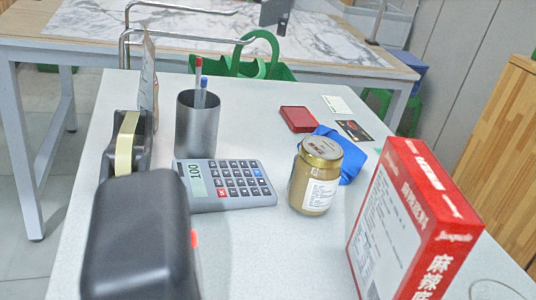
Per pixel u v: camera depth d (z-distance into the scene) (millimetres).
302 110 793
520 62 1508
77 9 1398
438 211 307
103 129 613
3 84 1143
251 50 1400
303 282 436
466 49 2160
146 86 591
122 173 473
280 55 1418
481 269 513
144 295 216
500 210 1591
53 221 1584
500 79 1595
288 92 887
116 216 249
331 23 2037
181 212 259
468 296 467
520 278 513
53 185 1758
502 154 1584
